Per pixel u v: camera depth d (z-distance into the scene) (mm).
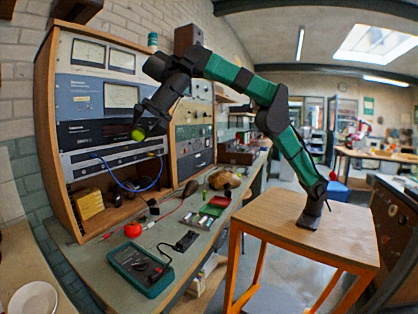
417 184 606
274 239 425
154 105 346
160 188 774
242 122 3223
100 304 614
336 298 729
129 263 324
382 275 561
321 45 2374
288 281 1005
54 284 211
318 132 4465
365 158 1895
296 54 3060
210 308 854
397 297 397
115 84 485
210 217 577
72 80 343
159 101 359
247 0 1454
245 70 359
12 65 299
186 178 943
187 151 934
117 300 244
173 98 372
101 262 342
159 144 719
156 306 245
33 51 355
